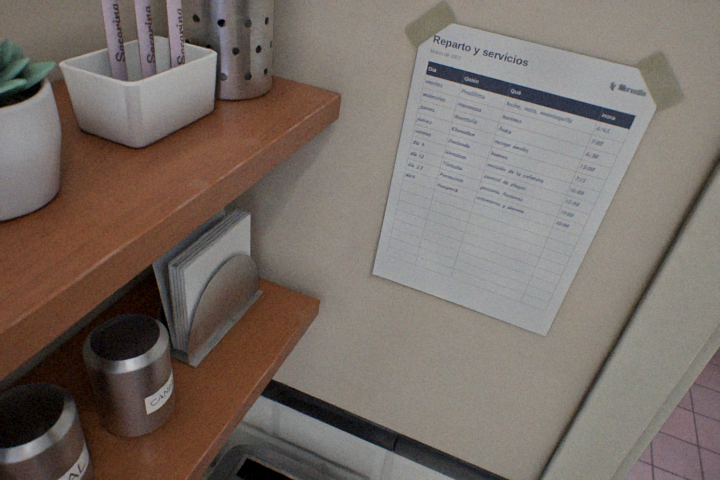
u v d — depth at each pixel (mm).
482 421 709
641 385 570
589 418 619
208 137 411
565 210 519
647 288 523
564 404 642
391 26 495
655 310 521
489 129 507
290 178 628
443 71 496
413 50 499
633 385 573
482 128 509
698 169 457
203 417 520
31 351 254
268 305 659
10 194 286
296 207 646
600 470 653
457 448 755
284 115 463
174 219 329
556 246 541
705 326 510
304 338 761
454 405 714
